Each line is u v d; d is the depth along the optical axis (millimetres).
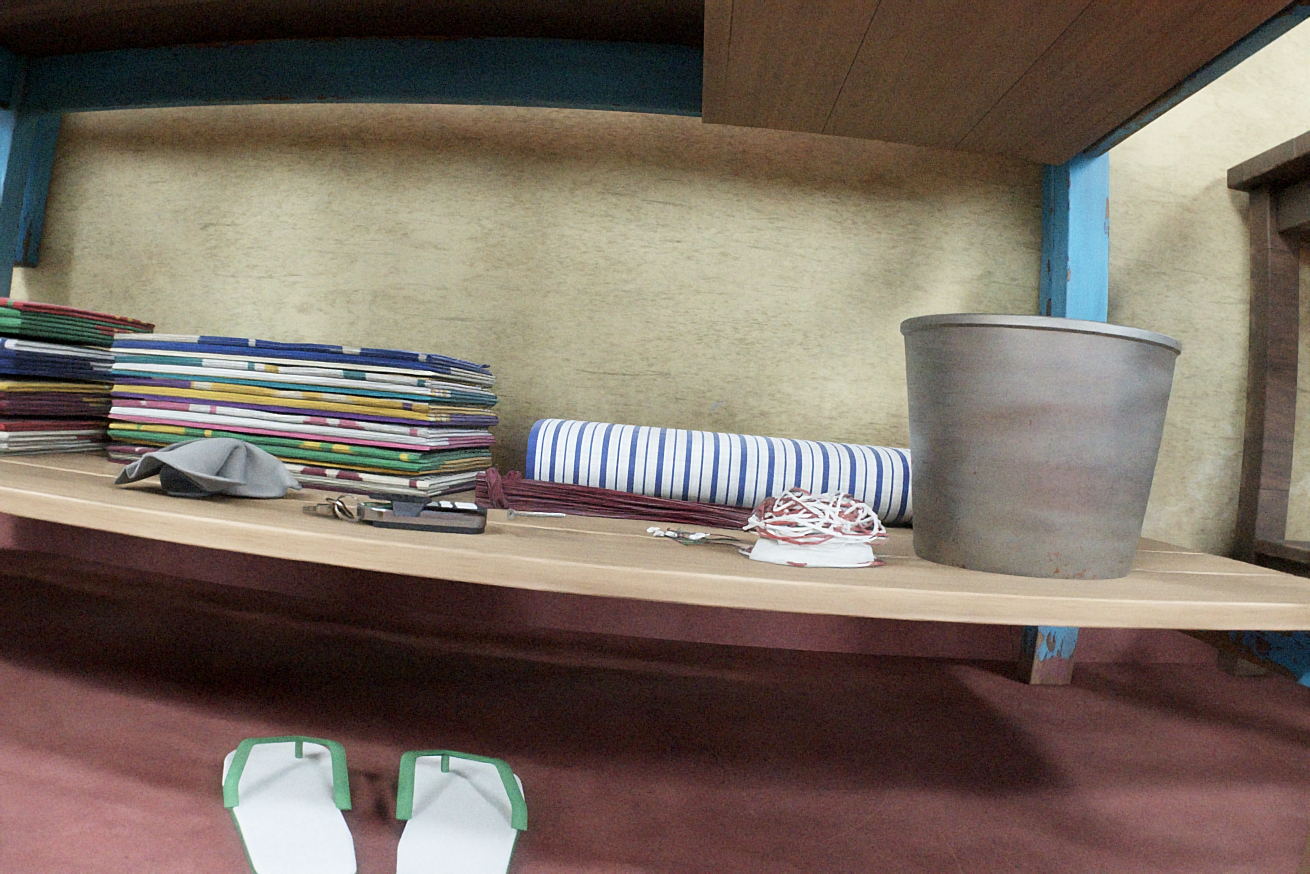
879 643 1350
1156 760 871
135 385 858
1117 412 624
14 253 1317
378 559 576
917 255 1349
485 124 1378
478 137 1378
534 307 1373
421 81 1251
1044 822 721
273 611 1265
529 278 1374
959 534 671
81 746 677
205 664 971
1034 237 1341
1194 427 1329
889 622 1350
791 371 1357
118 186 1405
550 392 1372
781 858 654
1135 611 555
